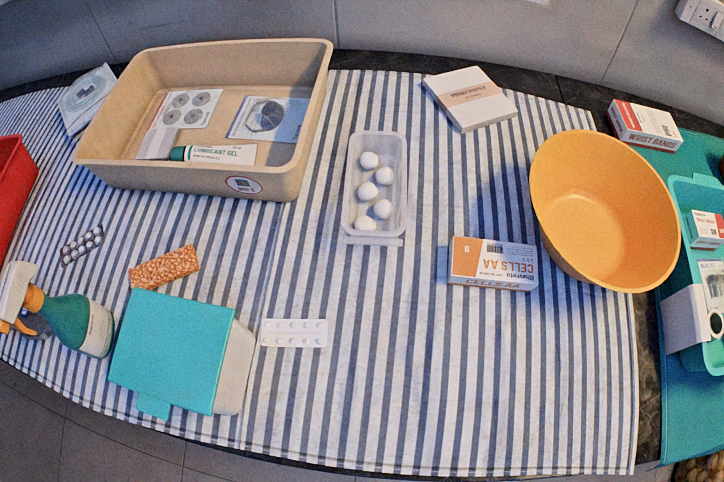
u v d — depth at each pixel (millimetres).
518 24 662
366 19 717
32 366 485
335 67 759
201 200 620
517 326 506
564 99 710
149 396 372
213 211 609
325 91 692
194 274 560
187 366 388
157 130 685
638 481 989
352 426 457
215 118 701
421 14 688
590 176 573
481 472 418
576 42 660
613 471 392
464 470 421
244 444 447
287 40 640
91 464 1098
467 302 526
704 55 554
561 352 484
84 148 569
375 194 588
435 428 450
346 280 548
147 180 588
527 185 611
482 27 689
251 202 613
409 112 690
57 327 401
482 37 711
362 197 586
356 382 483
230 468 1132
